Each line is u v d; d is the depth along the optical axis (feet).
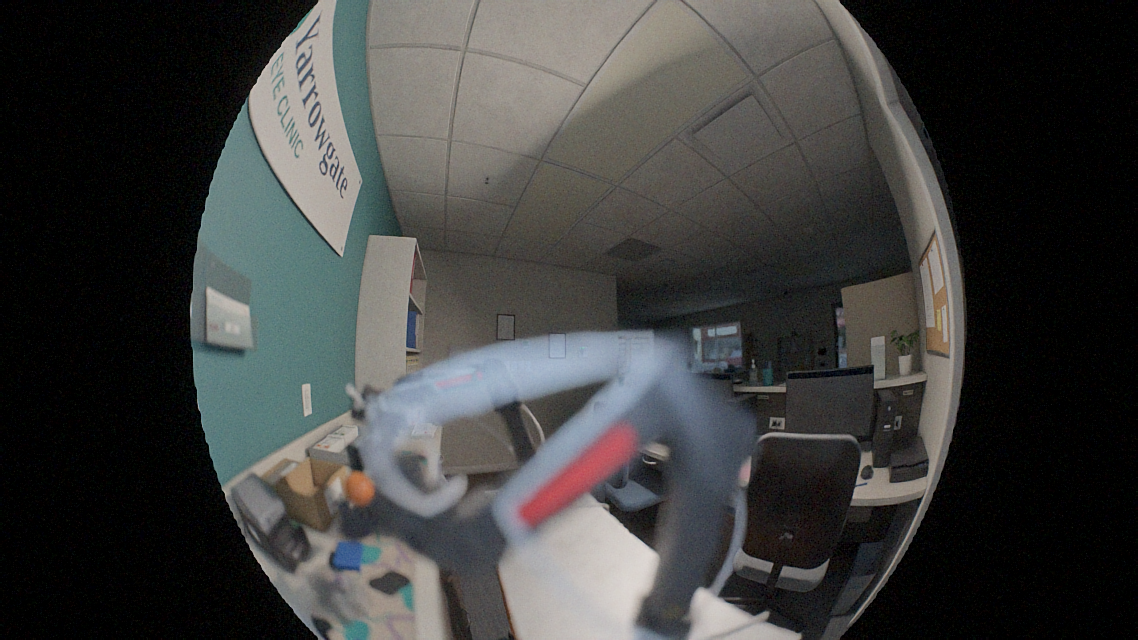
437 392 0.290
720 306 20.949
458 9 1.495
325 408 2.406
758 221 6.664
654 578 0.598
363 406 1.131
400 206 5.667
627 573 1.261
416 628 0.490
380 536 1.093
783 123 2.942
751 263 10.318
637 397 0.592
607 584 1.171
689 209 6.586
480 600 2.790
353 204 2.964
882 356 2.109
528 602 0.994
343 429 2.563
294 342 1.696
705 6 1.431
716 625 0.632
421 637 0.445
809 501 1.512
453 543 0.528
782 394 4.147
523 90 3.101
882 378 2.057
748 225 7.019
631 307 21.275
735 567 2.091
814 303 13.476
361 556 0.785
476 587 3.108
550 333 10.711
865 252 6.618
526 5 1.680
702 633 0.317
